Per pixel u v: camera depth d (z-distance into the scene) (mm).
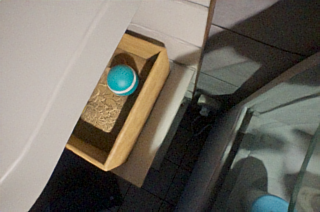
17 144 52
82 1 59
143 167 389
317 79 216
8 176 52
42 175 63
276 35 225
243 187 403
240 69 354
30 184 60
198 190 487
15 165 52
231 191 406
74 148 304
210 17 228
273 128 417
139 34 367
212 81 485
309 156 165
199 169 635
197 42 295
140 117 344
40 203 659
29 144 53
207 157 586
